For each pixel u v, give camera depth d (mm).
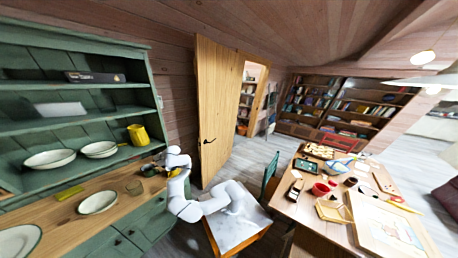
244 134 3261
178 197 632
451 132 3669
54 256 503
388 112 2284
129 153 786
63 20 533
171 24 835
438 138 3892
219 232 832
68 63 581
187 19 897
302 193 992
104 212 666
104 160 713
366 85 2453
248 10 1053
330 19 1570
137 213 761
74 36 427
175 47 915
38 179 569
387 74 2262
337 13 1476
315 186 1023
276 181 1416
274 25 1371
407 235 723
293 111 3342
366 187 1095
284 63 2754
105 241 671
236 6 978
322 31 1855
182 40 931
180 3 824
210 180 1809
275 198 934
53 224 602
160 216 966
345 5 1360
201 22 982
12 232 546
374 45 2548
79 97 653
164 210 972
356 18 1736
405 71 2143
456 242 1300
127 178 882
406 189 1934
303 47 2319
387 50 3979
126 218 713
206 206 733
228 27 1199
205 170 1506
